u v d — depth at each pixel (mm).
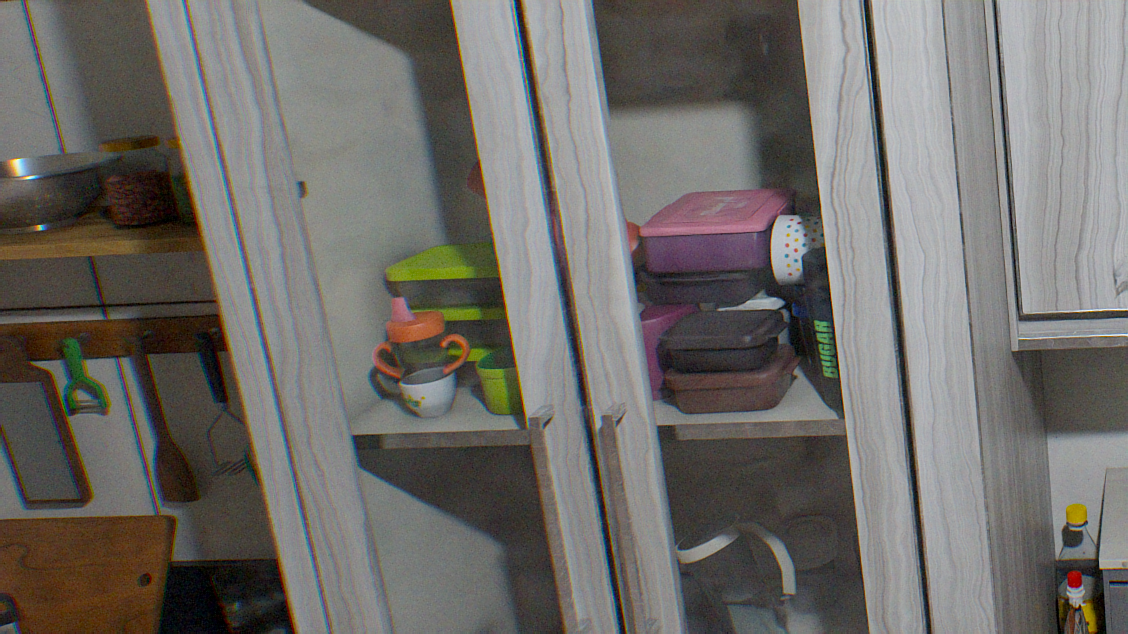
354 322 1423
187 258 1966
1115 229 1481
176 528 2090
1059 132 1458
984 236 1352
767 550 2006
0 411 2011
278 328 1292
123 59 1893
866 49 1175
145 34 1880
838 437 1948
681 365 1349
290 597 1372
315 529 1348
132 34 1882
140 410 2040
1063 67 1439
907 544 1300
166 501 2039
